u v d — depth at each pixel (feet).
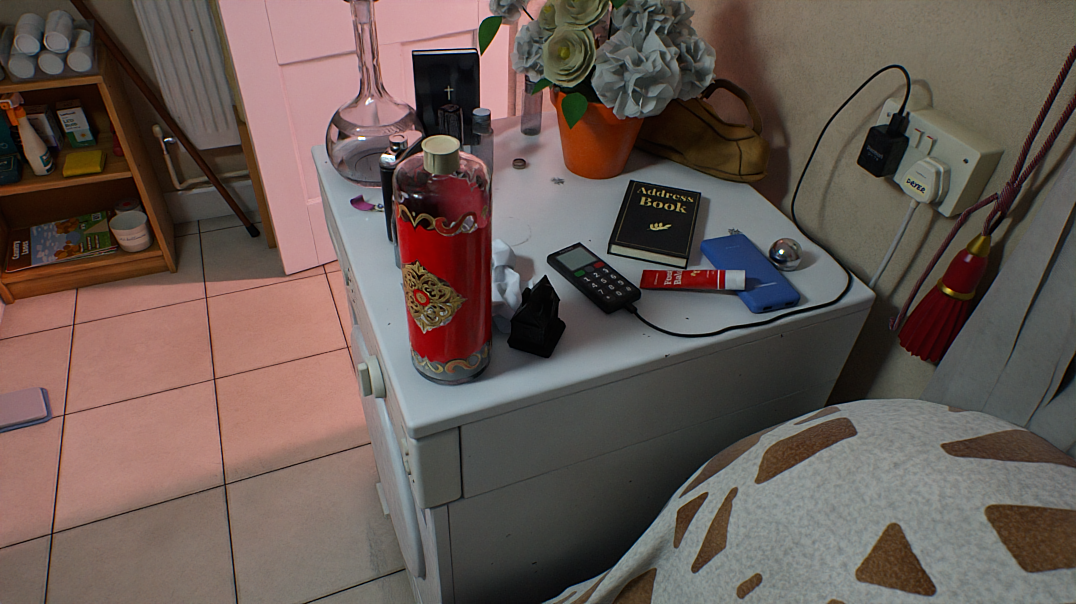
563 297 2.803
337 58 6.237
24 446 5.560
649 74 2.886
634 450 2.951
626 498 3.197
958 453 1.998
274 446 5.667
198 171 7.639
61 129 6.785
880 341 3.359
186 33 6.443
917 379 3.203
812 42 3.332
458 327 2.231
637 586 2.607
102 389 6.030
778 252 2.956
